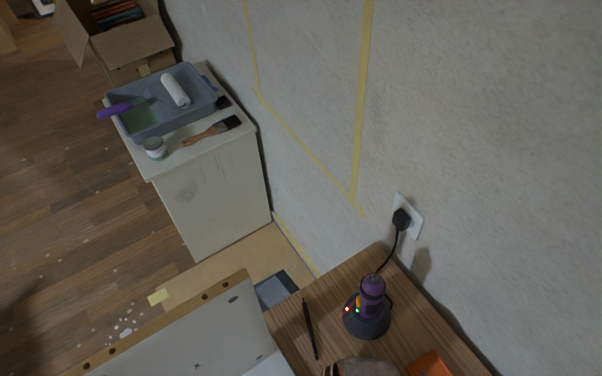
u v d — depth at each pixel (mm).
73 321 1719
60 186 2147
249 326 699
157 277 1830
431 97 653
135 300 1768
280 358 864
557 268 592
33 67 2751
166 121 1429
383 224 1016
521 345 754
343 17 756
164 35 1898
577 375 662
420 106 686
